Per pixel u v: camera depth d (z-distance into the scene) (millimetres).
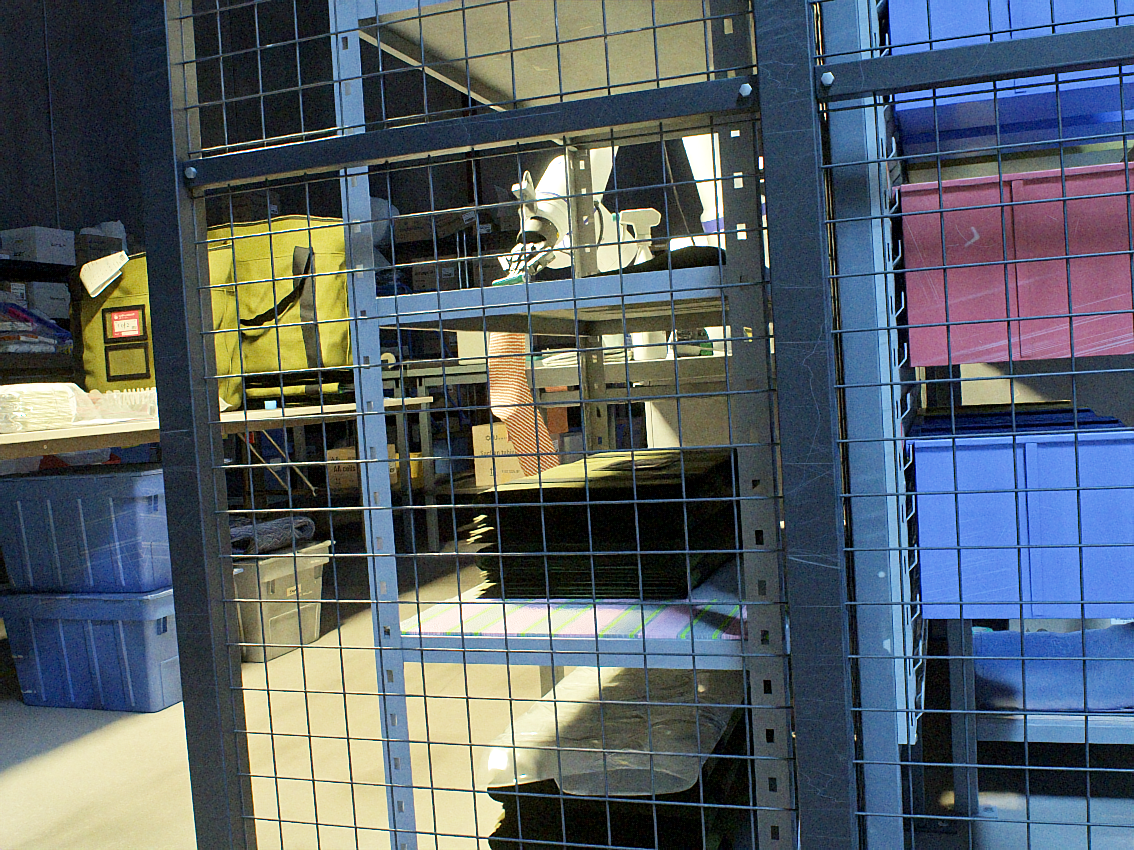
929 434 1274
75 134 8915
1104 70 1014
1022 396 2455
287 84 9724
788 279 1002
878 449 1066
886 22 1133
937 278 1073
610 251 2339
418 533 5917
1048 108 1100
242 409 3790
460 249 9294
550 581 1419
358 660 3207
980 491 982
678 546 1344
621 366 2068
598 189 2486
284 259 3473
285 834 1956
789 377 1007
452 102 9235
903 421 1141
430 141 1119
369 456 1245
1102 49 918
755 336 1038
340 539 5875
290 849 1889
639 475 1473
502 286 1185
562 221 2236
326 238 3483
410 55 1406
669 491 1353
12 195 8262
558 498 1399
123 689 2789
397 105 9397
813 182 990
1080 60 924
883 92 987
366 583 4484
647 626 1202
